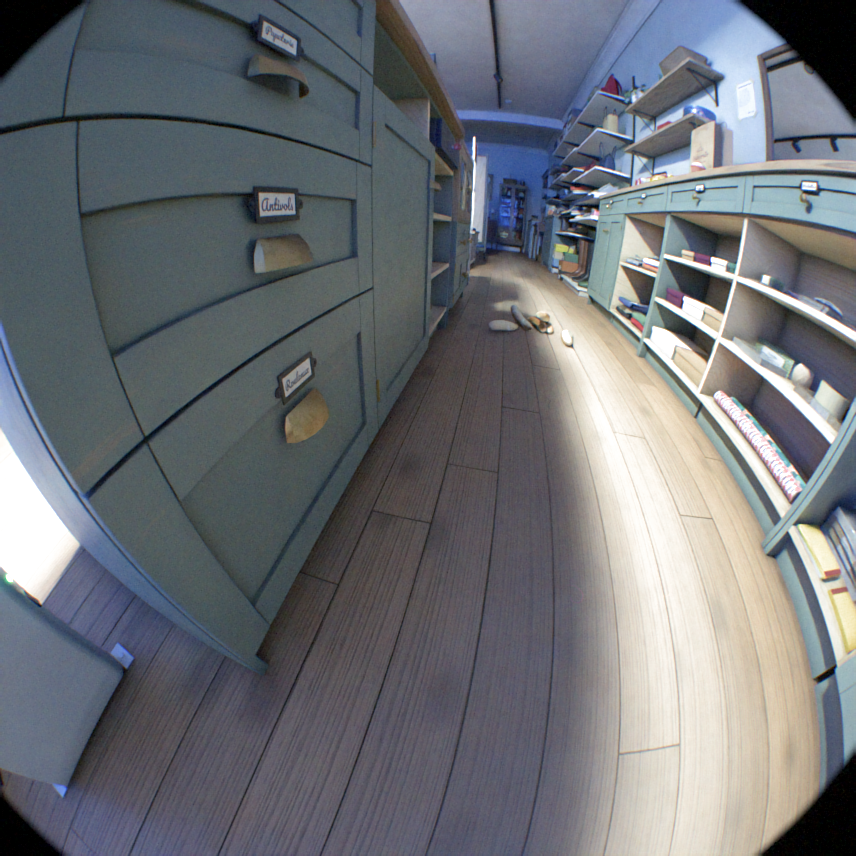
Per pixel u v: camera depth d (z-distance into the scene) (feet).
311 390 1.225
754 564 1.374
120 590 1.291
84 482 0.375
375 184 1.283
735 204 1.587
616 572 1.552
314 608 1.430
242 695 1.017
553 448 2.488
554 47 4.812
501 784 0.752
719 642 1.042
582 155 8.180
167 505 0.587
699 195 2.178
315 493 1.400
